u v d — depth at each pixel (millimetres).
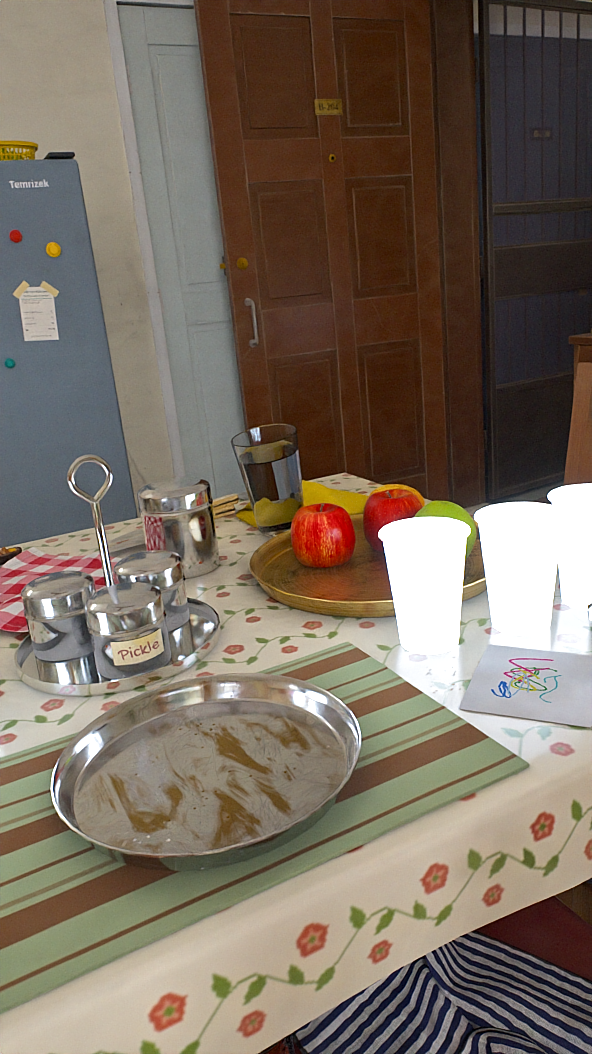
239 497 1136
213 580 820
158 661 622
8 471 2149
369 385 3132
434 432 3316
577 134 3353
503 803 435
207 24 2551
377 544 838
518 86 3136
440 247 3163
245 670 618
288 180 2789
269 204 2784
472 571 766
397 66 2860
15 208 2005
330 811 438
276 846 408
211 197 2921
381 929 408
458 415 3391
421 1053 619
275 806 443
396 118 2907
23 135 2579
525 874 450
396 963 420
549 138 3278
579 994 654
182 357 3009
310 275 2914
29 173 2001
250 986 375
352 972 405
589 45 3279
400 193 2987
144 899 388
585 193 3452
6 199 1991
